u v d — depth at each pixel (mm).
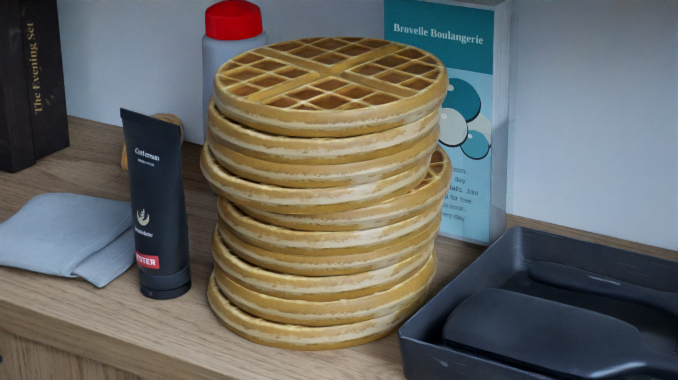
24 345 1039
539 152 1077
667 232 1039
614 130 1031
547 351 820
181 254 978
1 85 1198
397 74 917
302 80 913
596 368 803
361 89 890
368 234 889
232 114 882
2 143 1225
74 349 971
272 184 873
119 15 1287
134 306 982
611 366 804
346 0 1127
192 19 1235
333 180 862
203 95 1140
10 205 1167
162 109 1303
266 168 868
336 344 911
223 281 946
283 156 857
